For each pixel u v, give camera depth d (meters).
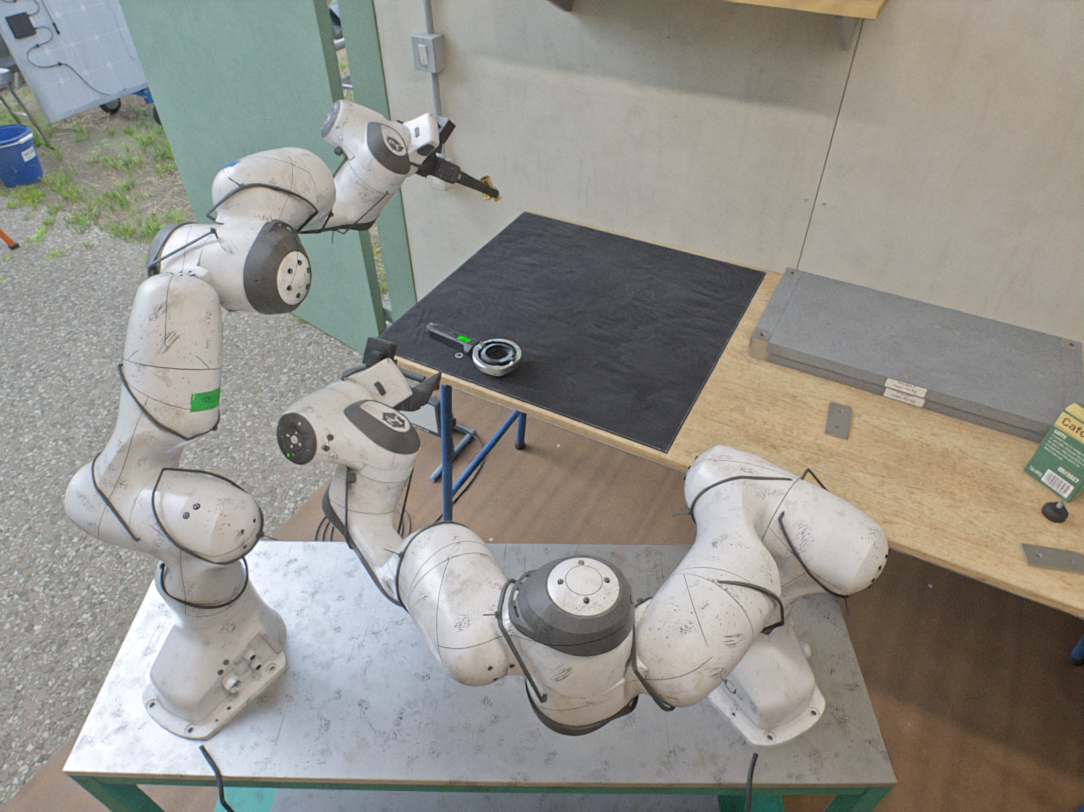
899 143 1.401
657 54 1.524
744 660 0.988
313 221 1.026
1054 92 1.229
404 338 1.494
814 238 1.603
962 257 1.473
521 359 1.406
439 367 1.422
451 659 0.688
